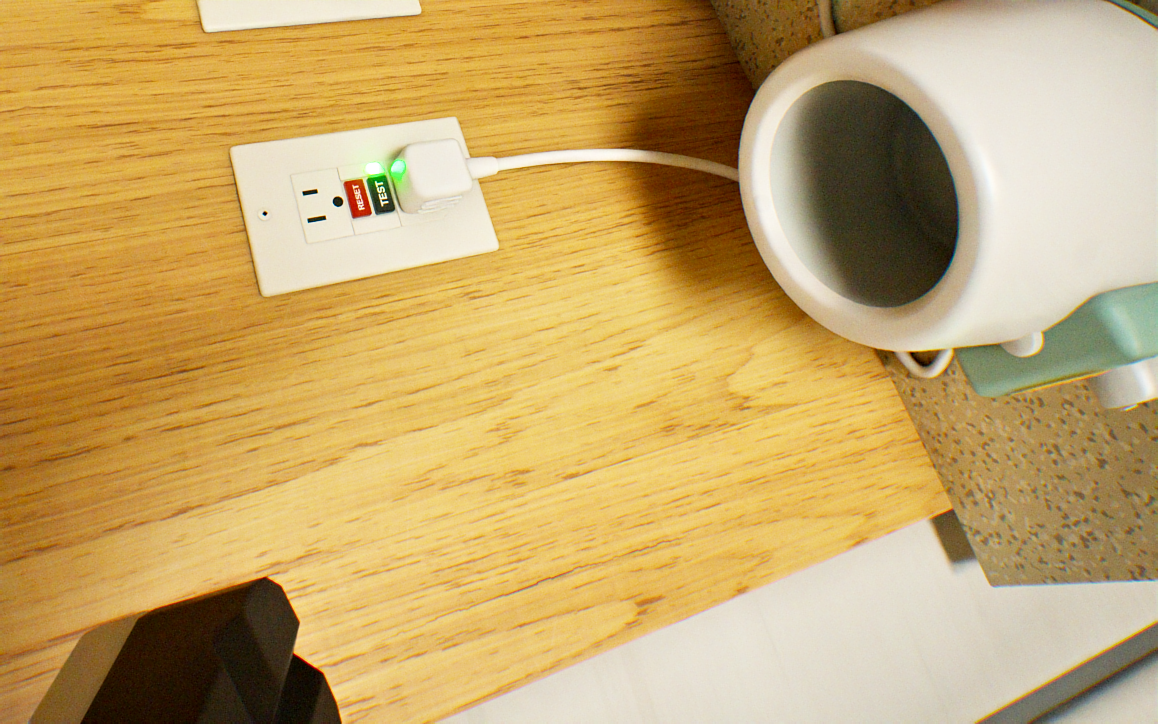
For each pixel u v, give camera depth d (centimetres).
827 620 43.0
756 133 37.1
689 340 45.1
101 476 34.7
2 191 38.5
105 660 6.6
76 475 34.5
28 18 42.6
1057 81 30.5
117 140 41.1
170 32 44.4
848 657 42.5
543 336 42.9
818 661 42.0
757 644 41.5
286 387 38.3
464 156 45.6
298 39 46.4
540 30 51.5
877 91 37.6
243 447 36.7
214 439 36.5
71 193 39.4
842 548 42.4
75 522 33.8
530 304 43.4
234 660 6.4
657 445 42.0
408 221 42.9
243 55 45.1
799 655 41.8
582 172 47.9
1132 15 33.9
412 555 36.7
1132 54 31.8
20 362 35.7
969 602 45.6
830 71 33.5
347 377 39.2
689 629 40.9
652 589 38.9
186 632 6.5
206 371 37.6
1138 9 34.3
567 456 40.5
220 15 45.2
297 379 38.6
